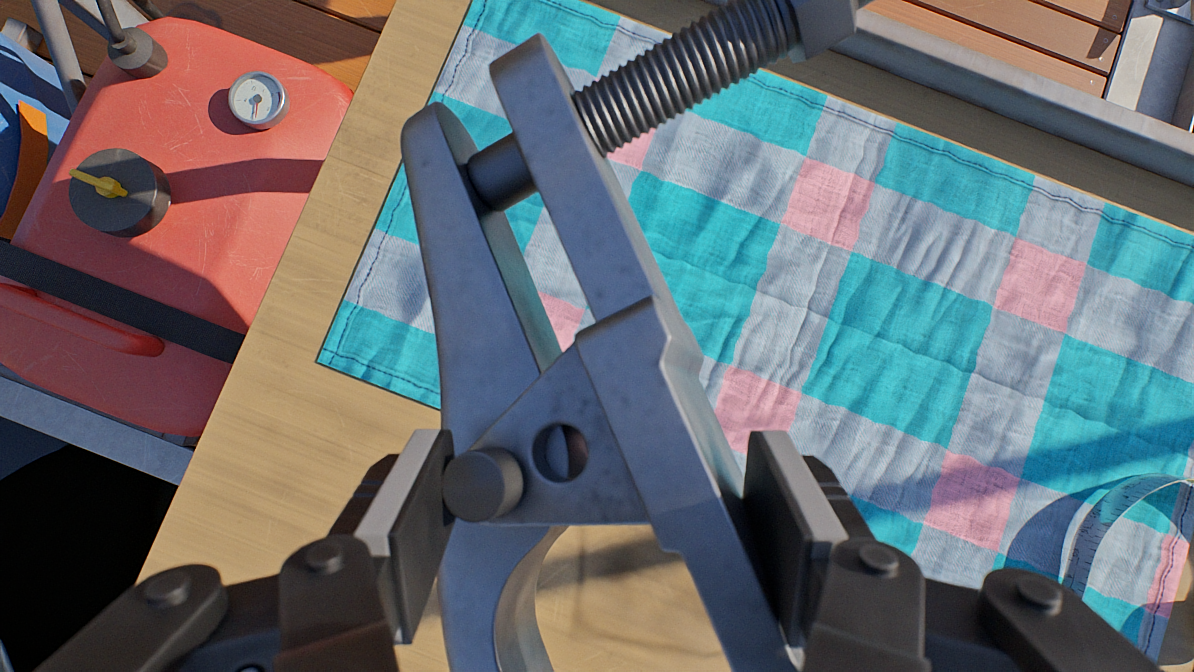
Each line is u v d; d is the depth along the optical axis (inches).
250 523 11.40
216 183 22.41
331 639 2.76
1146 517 11.79
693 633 11.43
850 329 11.98
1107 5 51.39
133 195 20.78
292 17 49.38
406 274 11.85
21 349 22.70
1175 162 11.95
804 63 12.52
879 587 3.30
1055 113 11.89
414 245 11.90
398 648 11.27
